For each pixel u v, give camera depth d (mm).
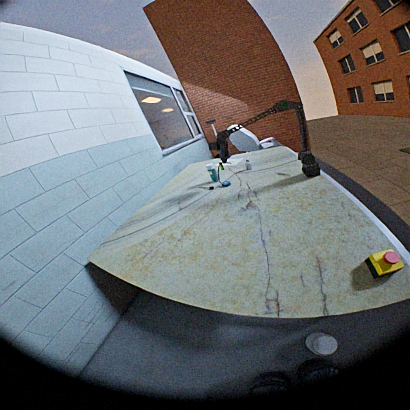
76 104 745
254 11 1356
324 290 169
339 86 6269
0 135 322
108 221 826
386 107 3478
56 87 587
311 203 495
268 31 1600
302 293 187
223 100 2746
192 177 1345
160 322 457
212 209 712
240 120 2882
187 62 2441
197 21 1773
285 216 488
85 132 813
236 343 263
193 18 1734
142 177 1256
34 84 445
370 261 159
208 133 3266
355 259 200
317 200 496
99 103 933
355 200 392
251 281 275
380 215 662
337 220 355
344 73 5205
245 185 863
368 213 307
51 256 415
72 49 614
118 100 1130
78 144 757
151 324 439
